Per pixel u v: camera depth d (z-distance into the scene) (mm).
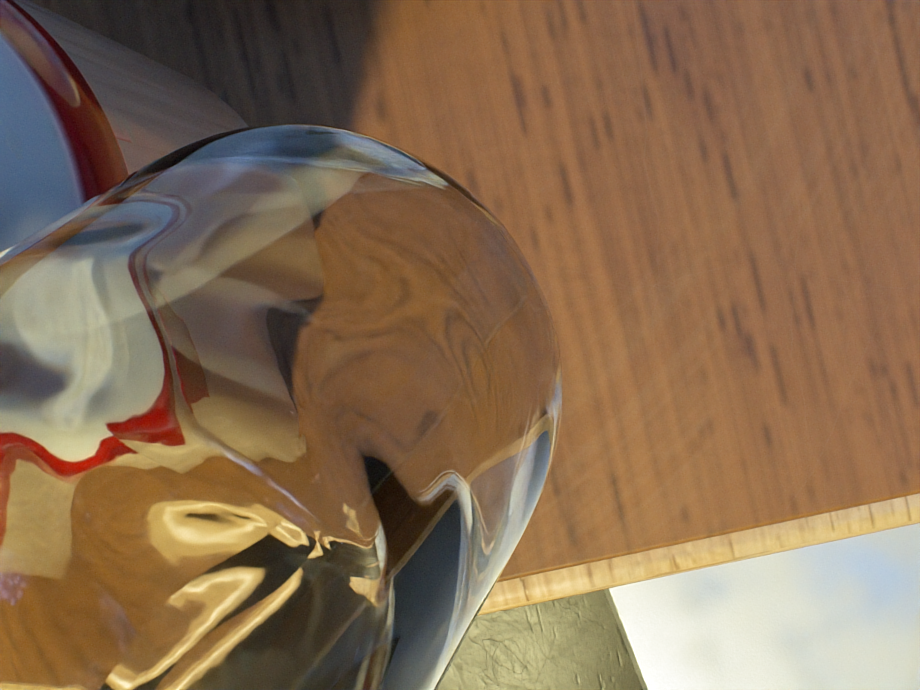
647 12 337
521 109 340
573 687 1085
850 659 471
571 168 339
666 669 475
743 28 335
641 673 476
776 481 337
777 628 472
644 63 337
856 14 334
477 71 340
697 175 337
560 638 1085
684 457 338
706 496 338
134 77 257
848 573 470
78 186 212
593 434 340
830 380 336
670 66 337
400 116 342
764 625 473
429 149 341
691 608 474
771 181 336
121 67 254
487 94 340
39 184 207
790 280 336
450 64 341
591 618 1083
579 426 340
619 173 338
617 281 339
